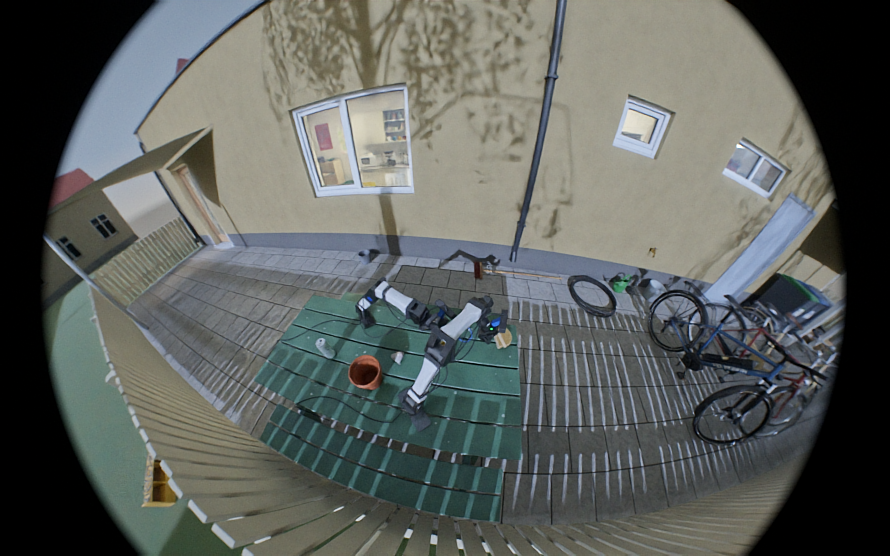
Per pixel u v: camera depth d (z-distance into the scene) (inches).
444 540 21.66
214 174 87.08
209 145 72.13
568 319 79.14
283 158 78.95
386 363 37.89
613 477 35.40
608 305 84.23
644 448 38.75
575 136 56.03
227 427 35.57
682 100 33.38
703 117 33.17
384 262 110.06
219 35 32.31
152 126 56.75
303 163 80.80
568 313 81.60
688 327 64.58
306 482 29.87
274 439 32.49
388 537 19.44
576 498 33.79
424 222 96.44
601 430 45.81
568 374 61.13
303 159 80.02
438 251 107.66
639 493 30.29
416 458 33.32
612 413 48.93
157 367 36.41
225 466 18.87
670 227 66.01
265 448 38.67
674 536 12.38
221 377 55.04
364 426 28.84
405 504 26.78
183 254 127.35
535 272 103.07
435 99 57.22
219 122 62.79
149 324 68.36
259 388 54.88
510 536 24.48
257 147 74.47
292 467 34.73
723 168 39.89
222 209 109.11
